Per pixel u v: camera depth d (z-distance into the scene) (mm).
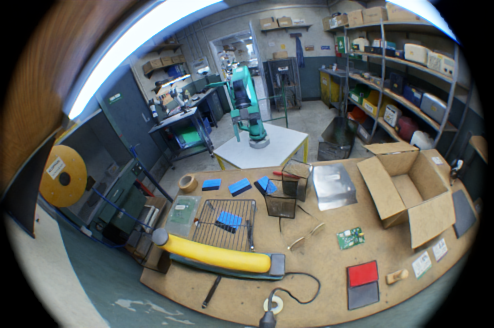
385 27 582
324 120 2470
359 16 774
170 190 2065
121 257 691
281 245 414
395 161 373
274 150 1006
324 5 1571
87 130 1039
